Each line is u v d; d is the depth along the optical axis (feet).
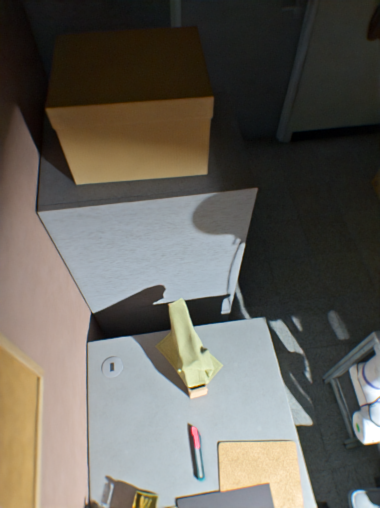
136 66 3.163
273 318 7.570
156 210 3.665
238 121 9.665
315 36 7.782
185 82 3.057
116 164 3.456
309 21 7.542
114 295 5.029
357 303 7.754
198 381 4.308
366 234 8.638
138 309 5.514
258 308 7.678
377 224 8.785
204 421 4.352
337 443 6.416
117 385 4.551
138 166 3.504
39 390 2.797
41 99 4.171
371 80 8.896
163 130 3.195
